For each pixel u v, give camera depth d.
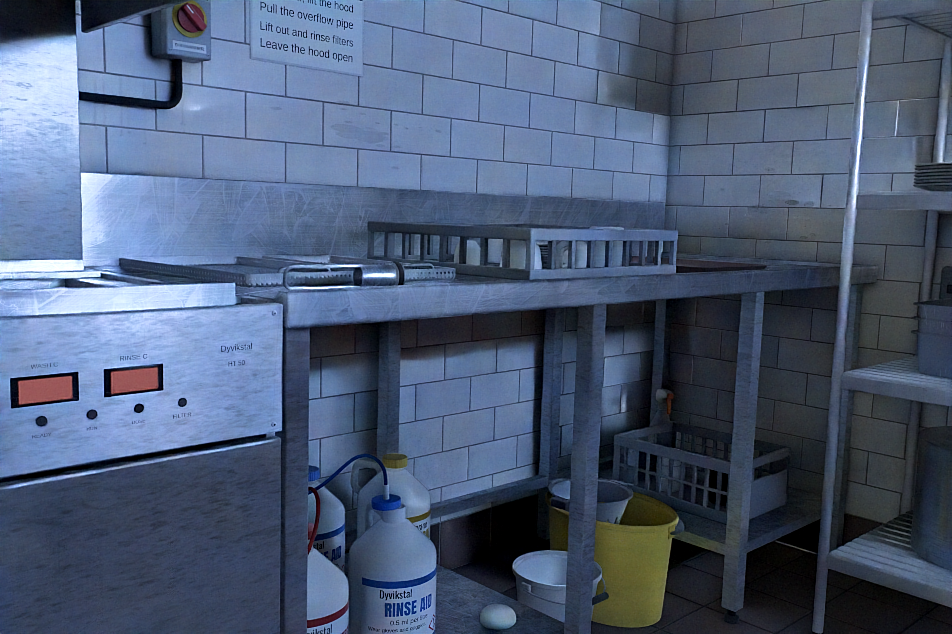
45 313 1.063
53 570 1.028
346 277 1.494
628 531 2.156
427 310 1.378
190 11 1.728
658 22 2.914
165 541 1.119
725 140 2.873
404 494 1.971
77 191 1.632
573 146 2.691
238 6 1.898
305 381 1.273
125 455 1.072
